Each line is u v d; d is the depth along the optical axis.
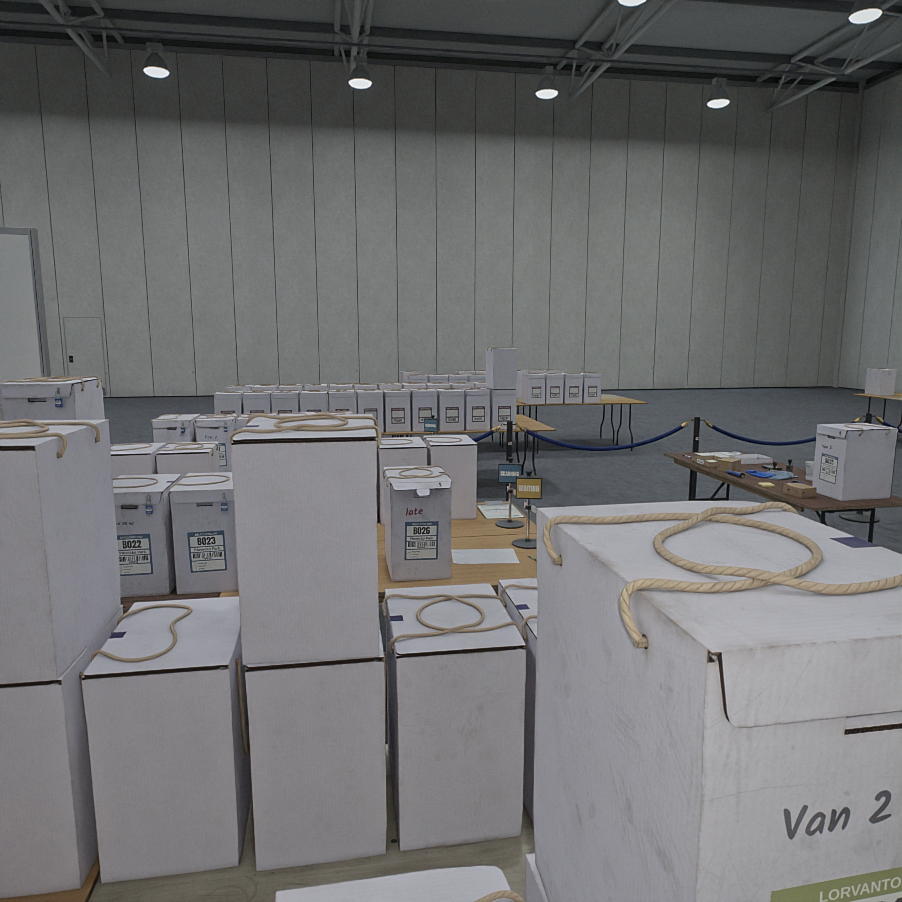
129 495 2.674
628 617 0.498
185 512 2.721
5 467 1.160
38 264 5.214
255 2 15.630
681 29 17.049
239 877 1.332
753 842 0.441
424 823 1.397
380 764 1.354
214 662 1.298
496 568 3.066
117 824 1.303
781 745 0.433
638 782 0.516
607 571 0.558
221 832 1.340
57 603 1.233
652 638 0.484
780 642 0.421
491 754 1.395
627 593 0.504
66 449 1.280
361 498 1.267
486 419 7.359
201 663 1.294
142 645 1.367
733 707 0.417
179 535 2.731
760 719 0.422
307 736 1.318
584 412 15.258
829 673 0.425
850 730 0.446
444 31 17.148
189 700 1.288
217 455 3.867
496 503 4.171
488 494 7.590
